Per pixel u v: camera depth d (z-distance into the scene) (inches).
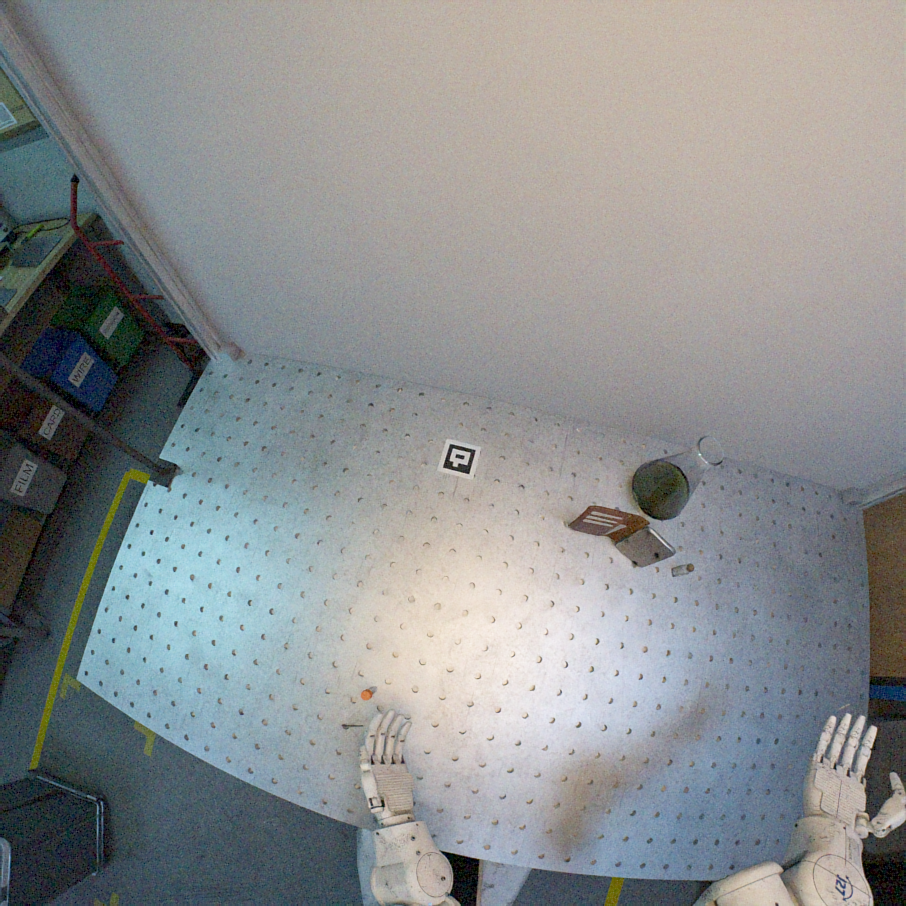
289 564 29.82
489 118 14.17
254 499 32.00
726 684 25.11
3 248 46.18
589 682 25.77
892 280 12.97
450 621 27.98
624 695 25.19
